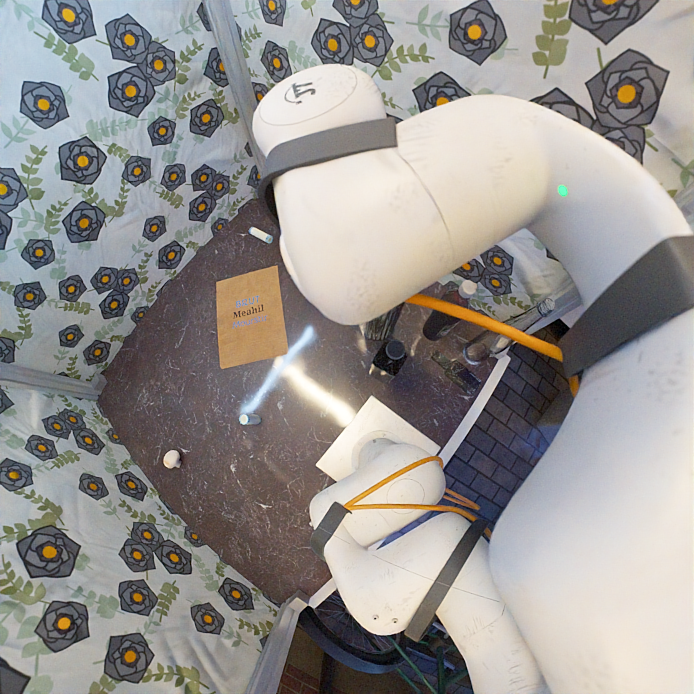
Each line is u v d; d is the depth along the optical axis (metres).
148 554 0.345
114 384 0.612
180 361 0.635
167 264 0.649
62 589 0.166
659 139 0.131
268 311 0.671
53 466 0.305
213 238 0.740
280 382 0.625
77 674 0.104
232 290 0.688
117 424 0.580
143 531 0.386
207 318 0.667
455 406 0.612
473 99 0.076
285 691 0.623
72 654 0.116
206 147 0.498
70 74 0.171
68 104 0.197
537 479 0.071
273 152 0.095
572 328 0.091
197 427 0.590
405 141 0.079
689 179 0.132
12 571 0.132
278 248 0.724
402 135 0.080
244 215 0.762
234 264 0.711
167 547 0.401
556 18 0.112
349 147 0.083
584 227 0.075
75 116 0.218
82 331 0.485
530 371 1.543
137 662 0.159
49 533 0.210
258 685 0.211
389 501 0.261
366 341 0.653
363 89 0.090
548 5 0.106
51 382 0.417
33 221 0.257
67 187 0.281
